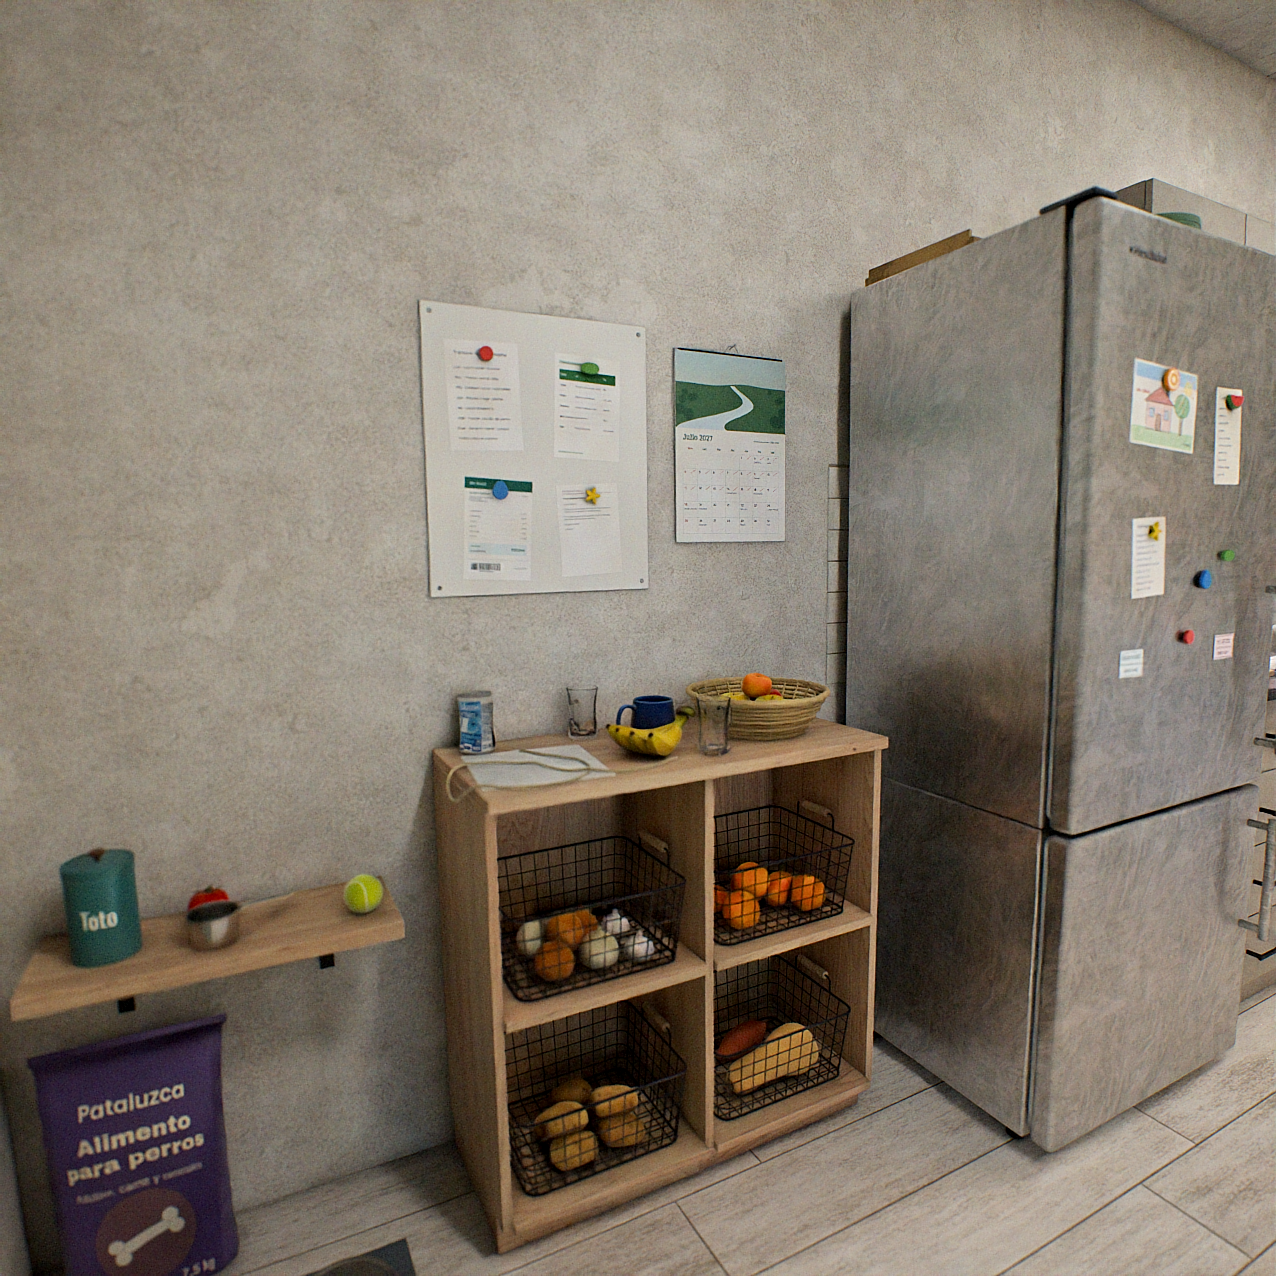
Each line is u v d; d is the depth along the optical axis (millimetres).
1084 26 2239
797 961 1900
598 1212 1471
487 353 1527
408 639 1529
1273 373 1630
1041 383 1449
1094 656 1430
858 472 1889
